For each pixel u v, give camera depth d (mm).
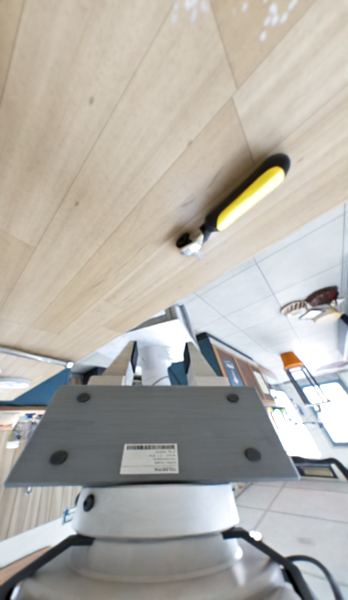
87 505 63
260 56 102
